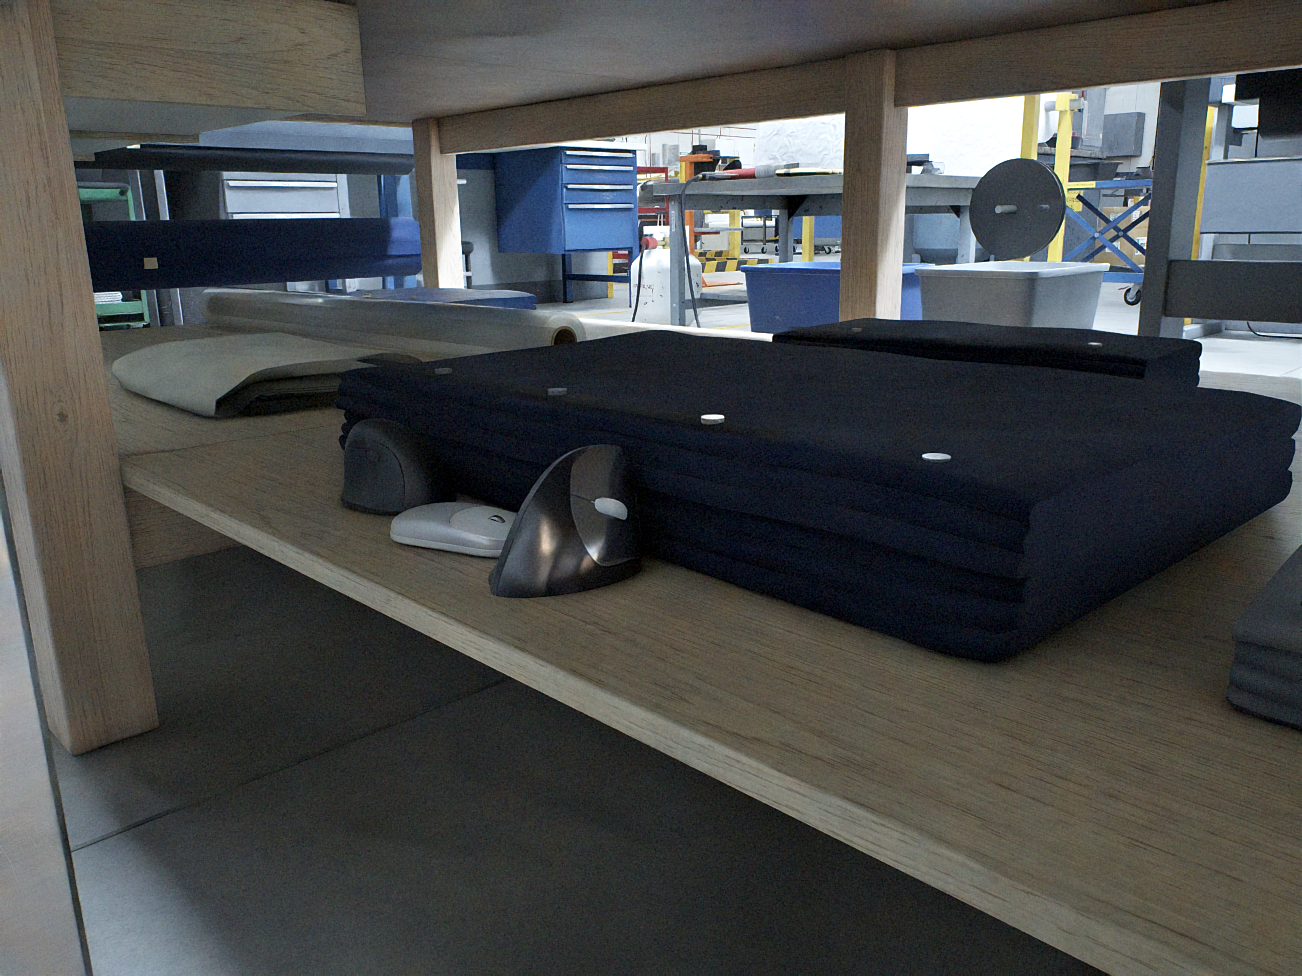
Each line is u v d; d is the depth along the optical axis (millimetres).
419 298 2034
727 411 692
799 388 792
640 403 729
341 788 895
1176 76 1394
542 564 595
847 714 449
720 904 735
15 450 887
